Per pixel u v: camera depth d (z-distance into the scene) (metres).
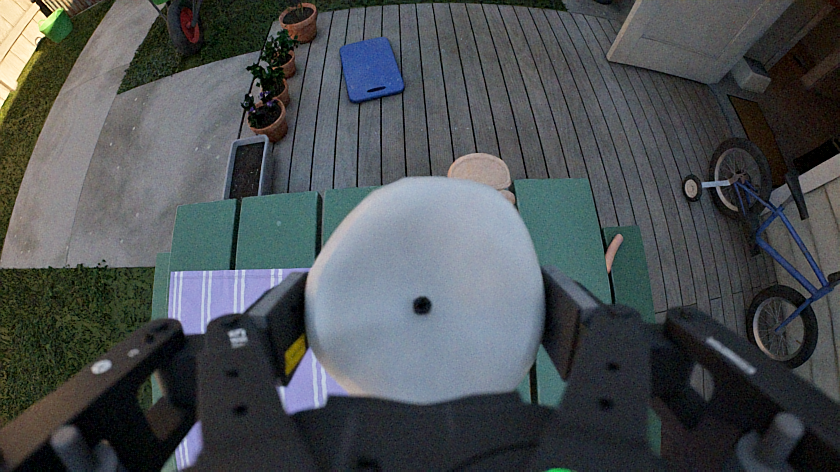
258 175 1.188
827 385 0.769
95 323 1.113
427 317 0.095
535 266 0.093
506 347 0.089
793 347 1.006
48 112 1.575
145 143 1.409
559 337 0.086
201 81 1.522
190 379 0.062
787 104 1.588
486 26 1.602
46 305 1.120
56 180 1.368
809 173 0.917
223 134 1.400
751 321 1.063
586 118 1.419
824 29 1.640
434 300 0.096
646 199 1.298
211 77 1.526
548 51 1.552
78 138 1.461
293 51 1.555
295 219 0.503
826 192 0.845
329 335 0.089
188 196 1.305
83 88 1.619
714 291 1.163
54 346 1.046
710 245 1.230
